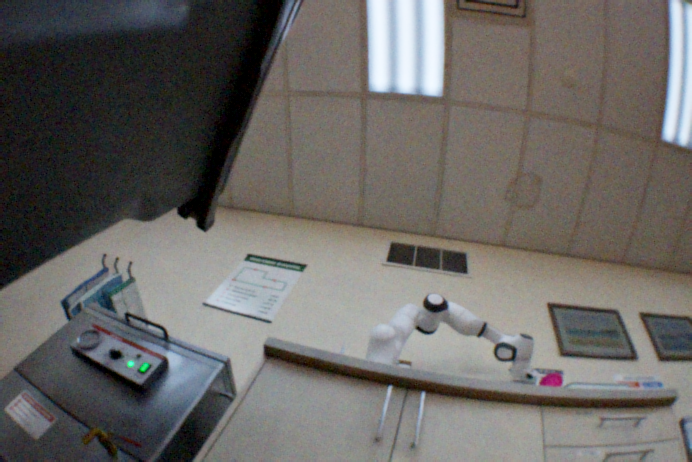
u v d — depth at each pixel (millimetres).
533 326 1698
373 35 2261
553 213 2202
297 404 876
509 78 1985
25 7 319
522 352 1168
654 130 1535
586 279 1968
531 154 2124
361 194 2834
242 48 784
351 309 2054
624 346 1334
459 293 2074
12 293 2265
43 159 462
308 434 788
